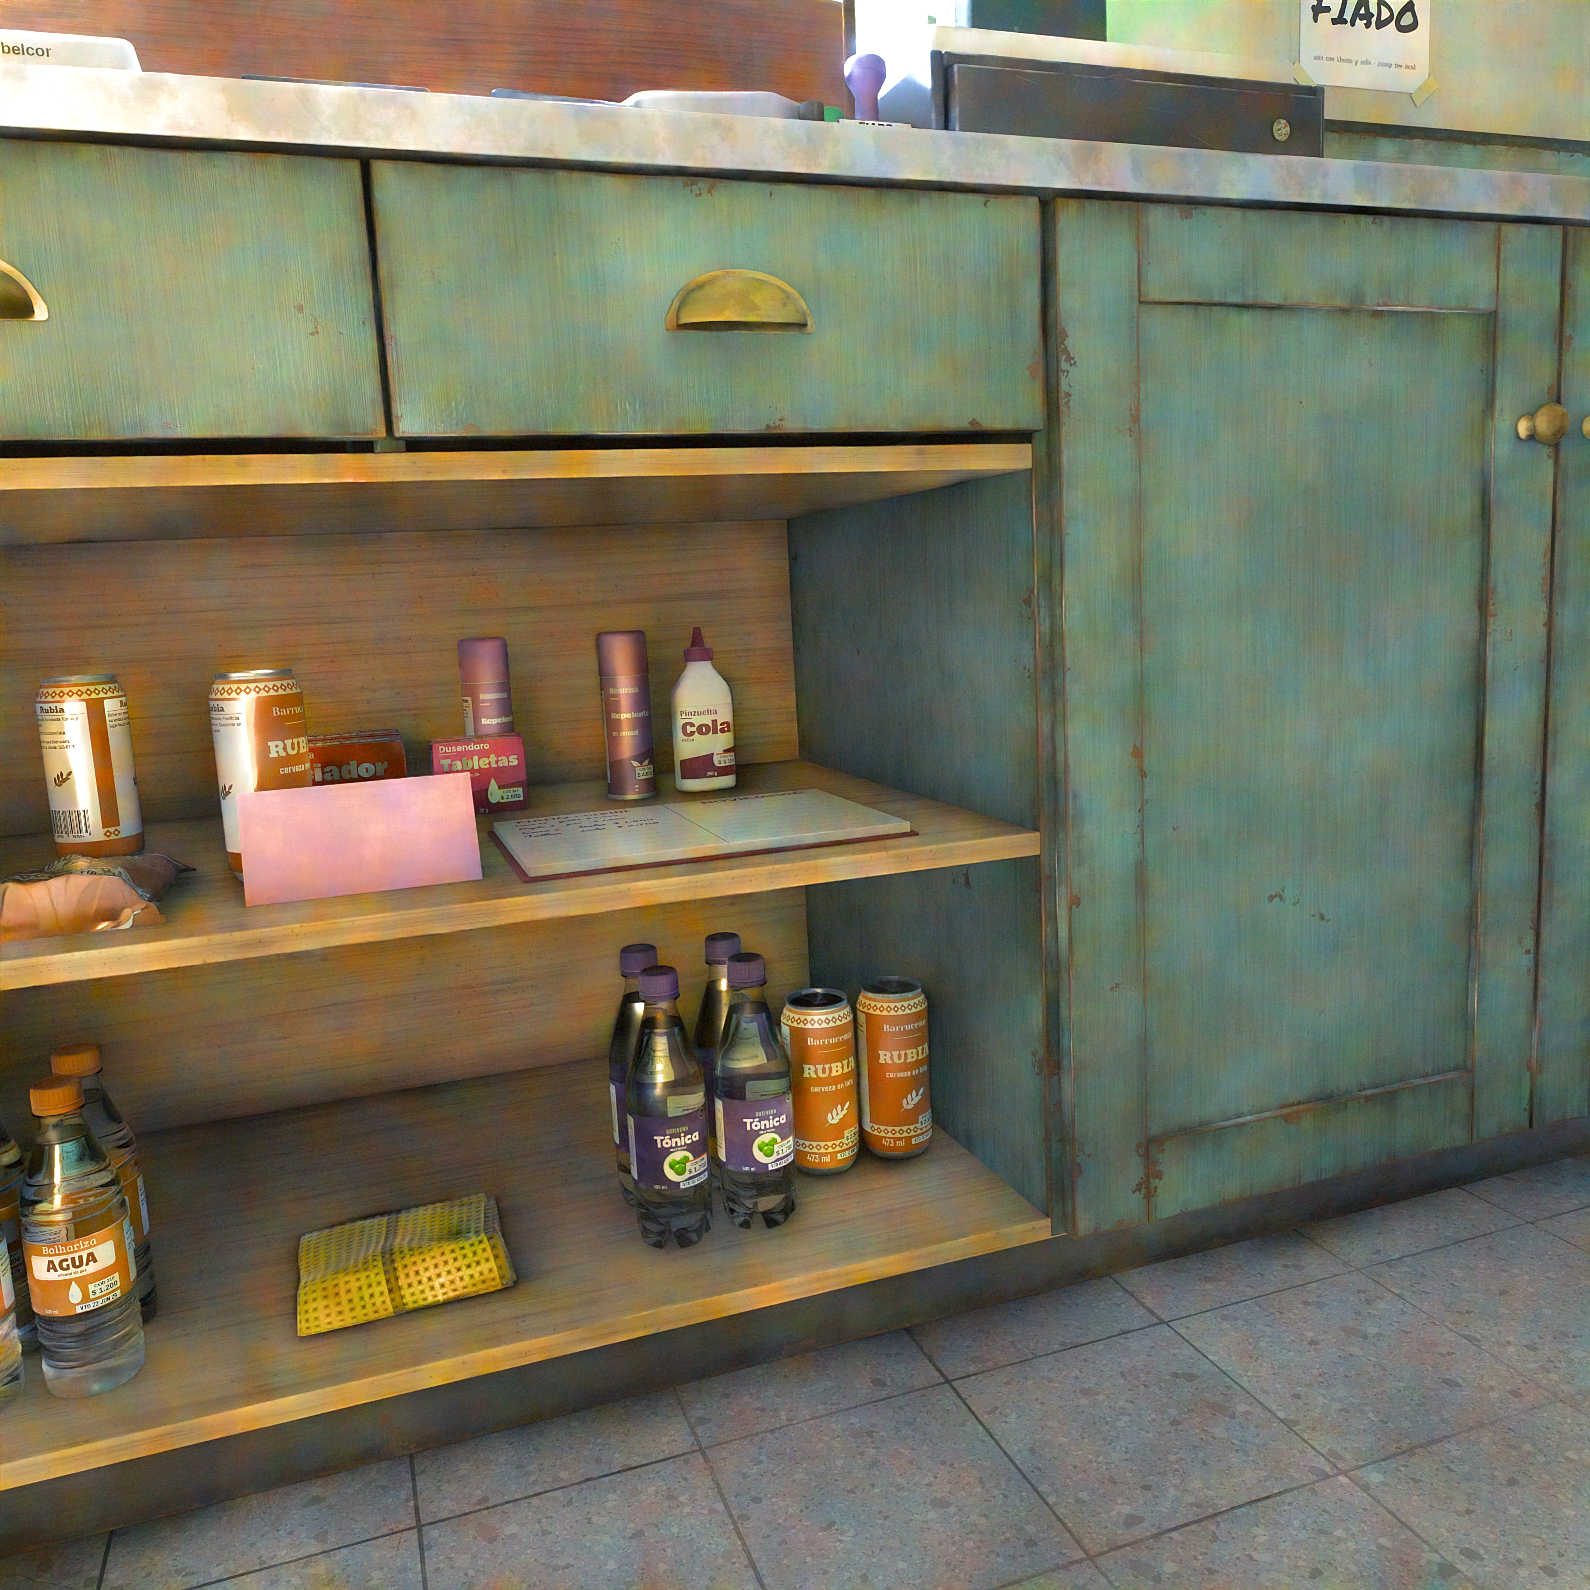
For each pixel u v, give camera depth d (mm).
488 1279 969
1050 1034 1031
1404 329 1044
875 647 1272
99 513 932
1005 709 1037
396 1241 1014
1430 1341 1023
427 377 794
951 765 1139
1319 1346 1024
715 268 845
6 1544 865
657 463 868
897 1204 1090
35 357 725
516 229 801
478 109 774
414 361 791
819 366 877
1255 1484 874
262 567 1300
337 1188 1176
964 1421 956
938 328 902
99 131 711
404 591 1348
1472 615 1105
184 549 1274
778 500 1162
